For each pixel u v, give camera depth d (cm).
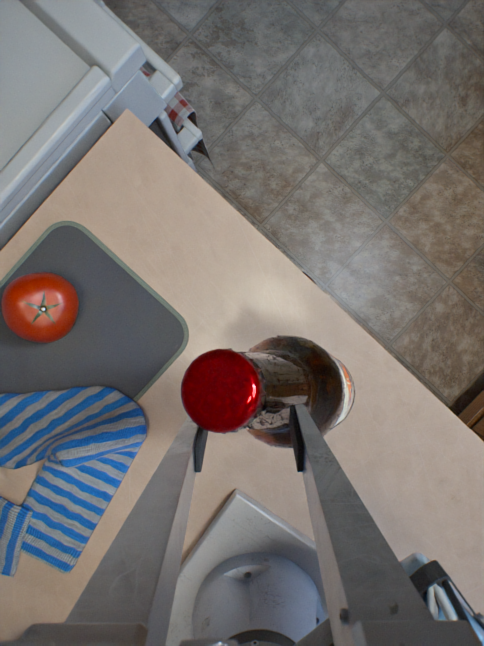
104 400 44.7
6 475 46.2
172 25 128.9
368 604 8.4
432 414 45.7
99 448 41.9
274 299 45.1
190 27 129.0
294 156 131.0
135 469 46.2
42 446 43.5
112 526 46.5
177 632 45.5
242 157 131.0
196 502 46.3
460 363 134.3
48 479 45.4
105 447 42.2
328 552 10.4
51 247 44.5
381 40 129.0
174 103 78.9
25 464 43.9
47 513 45.7
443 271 132.7
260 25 128.9
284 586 41.2
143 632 7.5
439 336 133.8
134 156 44.3
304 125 130.4
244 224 44.7
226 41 129.2
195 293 45.1
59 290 40.3
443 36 128.9
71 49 42.0
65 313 40.6
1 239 46.6
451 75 129.5
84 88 41.1
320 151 130.8
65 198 44.6
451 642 7.3
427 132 130.4
